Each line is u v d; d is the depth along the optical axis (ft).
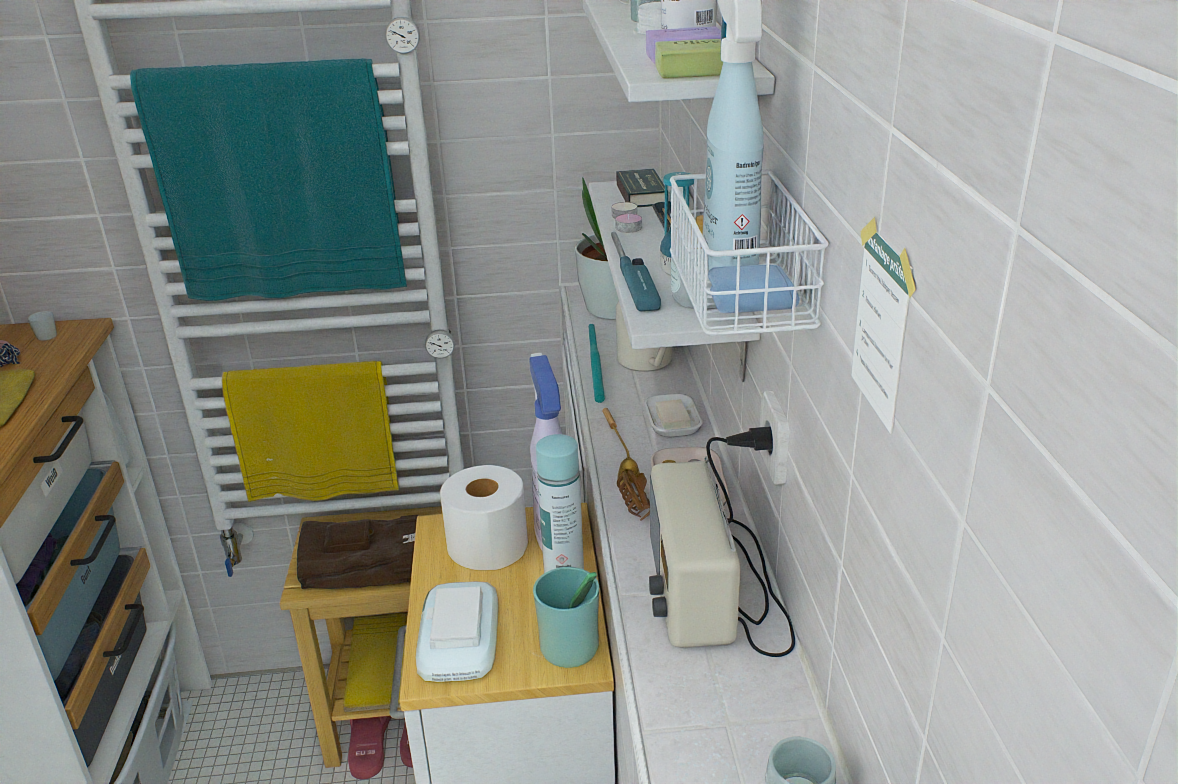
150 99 5.328
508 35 5.707
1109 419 1.613
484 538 4.472
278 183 5.595
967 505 2.164
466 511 4.415
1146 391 1.514
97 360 6.297
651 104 5.967
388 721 7.307
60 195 5.913
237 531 7.120
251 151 5.464
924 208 2.267
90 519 5.804
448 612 4.146
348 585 6.276
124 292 6.231
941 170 2.172
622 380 5.387
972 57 1.990
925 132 2.234
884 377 2.578
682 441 4.858
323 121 5.428
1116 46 1.529
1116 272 1.566
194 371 6.269
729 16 3.039
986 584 2.096
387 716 7.288
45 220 5.976
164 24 5.521
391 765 7.005
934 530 2.345
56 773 5.512
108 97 5.389
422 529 4.841
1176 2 1.391
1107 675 1.677
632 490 4.329
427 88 5.806
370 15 5.591
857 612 2.960
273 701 7.542
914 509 2.457
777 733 3.334
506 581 4.498
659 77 3.450
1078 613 1.750
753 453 4.176
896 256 2.438
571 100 5.913
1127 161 1.520
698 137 4.876
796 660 3.610
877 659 2.815
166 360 6.475
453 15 5.630
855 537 2.925
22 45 5.512
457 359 6.661
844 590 3.070
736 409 4.450
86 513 5.790
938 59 2.144
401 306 6.442
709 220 3.346
